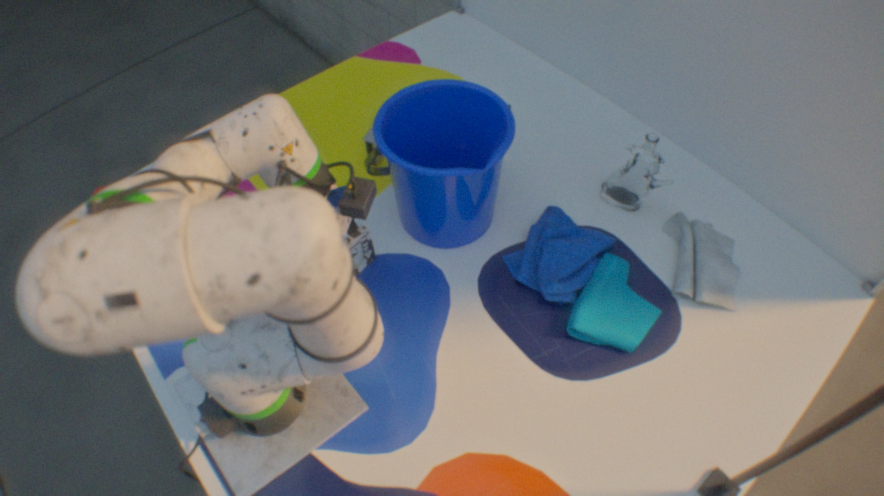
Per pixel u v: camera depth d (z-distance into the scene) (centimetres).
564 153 134.2
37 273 39.1
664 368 99.9
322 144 139.1
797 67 97.2
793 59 97.0
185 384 100.2
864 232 102.6
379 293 112.2
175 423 96.7
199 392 99.2
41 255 39.8
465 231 113.8
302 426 95.1
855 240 105.5
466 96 111.5
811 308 105.5
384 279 114.1
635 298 109.0
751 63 105.5
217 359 76.9
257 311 45.0
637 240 117.8
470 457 91.9
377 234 121.2
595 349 103.0
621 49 132.6
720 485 83.4
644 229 119.5
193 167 71.2
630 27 126.3
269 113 79.0
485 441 93.4
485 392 98.8
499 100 106.4
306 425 95.2
